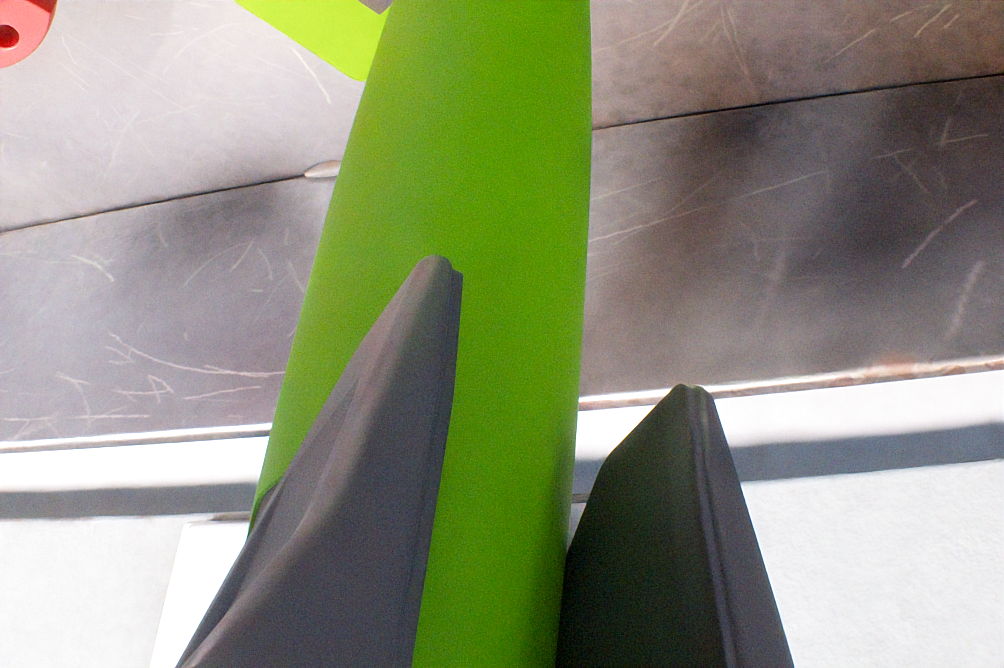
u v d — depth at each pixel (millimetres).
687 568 84
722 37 307
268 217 361
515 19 126
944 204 284
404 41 131
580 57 131
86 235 387
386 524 67
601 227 316
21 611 311
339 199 124
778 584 249
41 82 344
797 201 300
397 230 111
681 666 80
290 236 353
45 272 383
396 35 134
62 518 326
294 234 353
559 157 118
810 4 294
